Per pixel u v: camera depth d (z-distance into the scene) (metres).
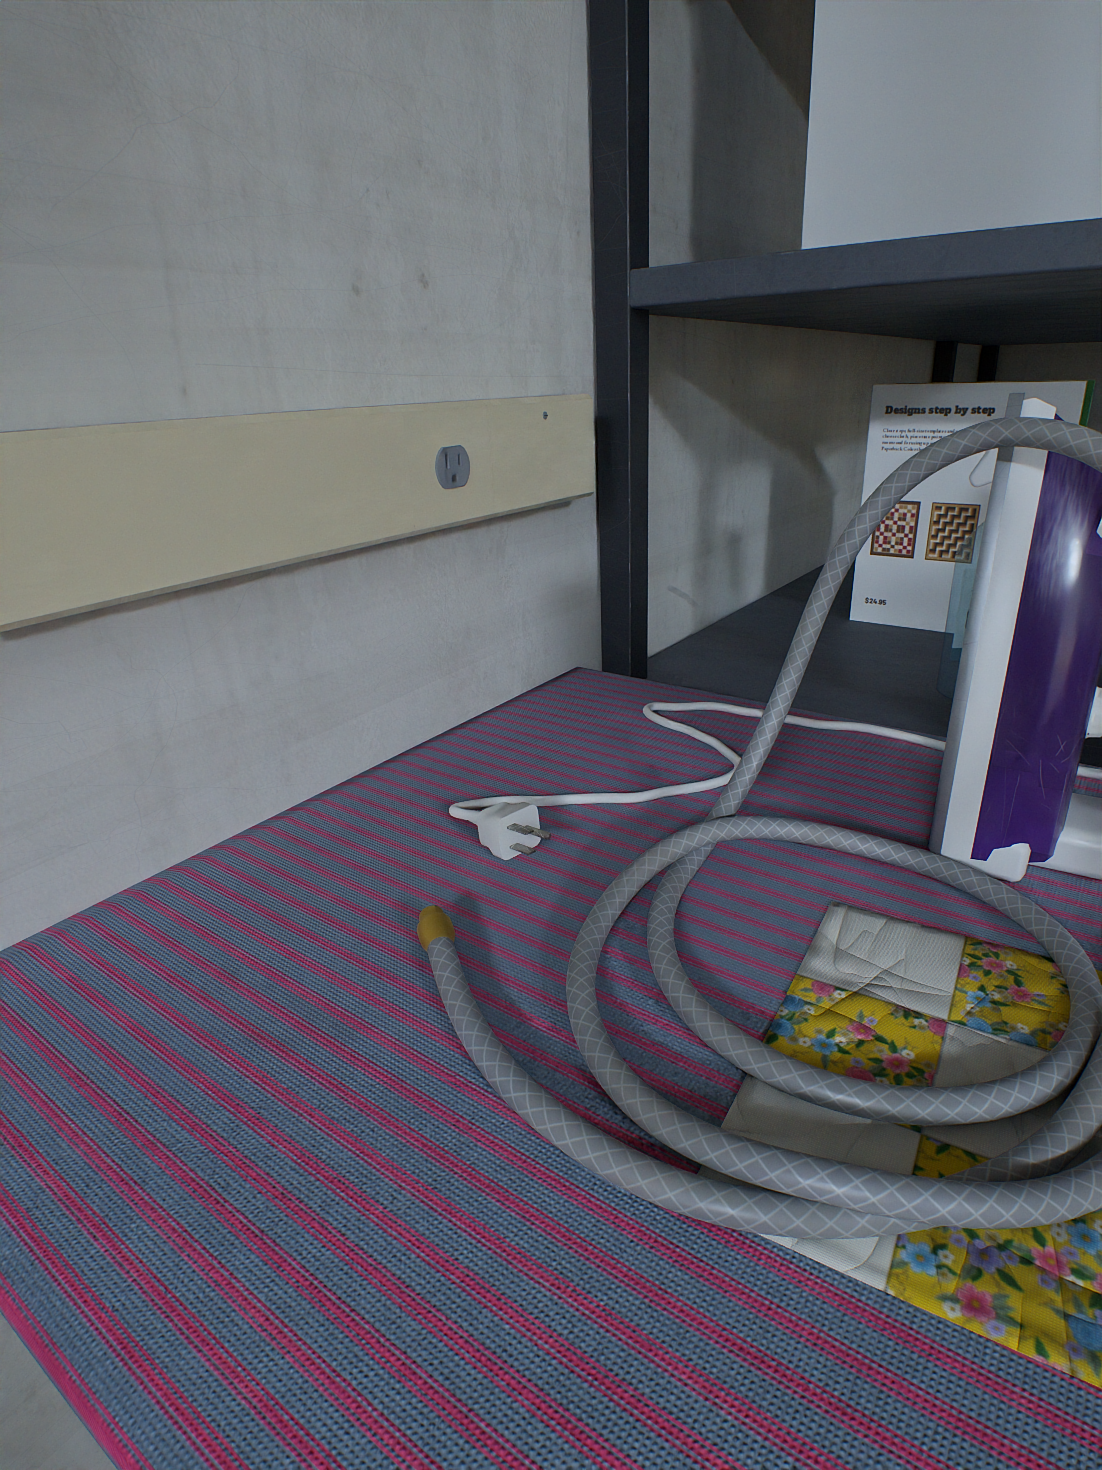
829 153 0.670
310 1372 0.233
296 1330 0.244
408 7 0.509
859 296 0.666
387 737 0.632
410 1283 0.256
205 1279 0.259
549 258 0.668
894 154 0.642
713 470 0.983
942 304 0.764
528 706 0.717
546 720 0.686
